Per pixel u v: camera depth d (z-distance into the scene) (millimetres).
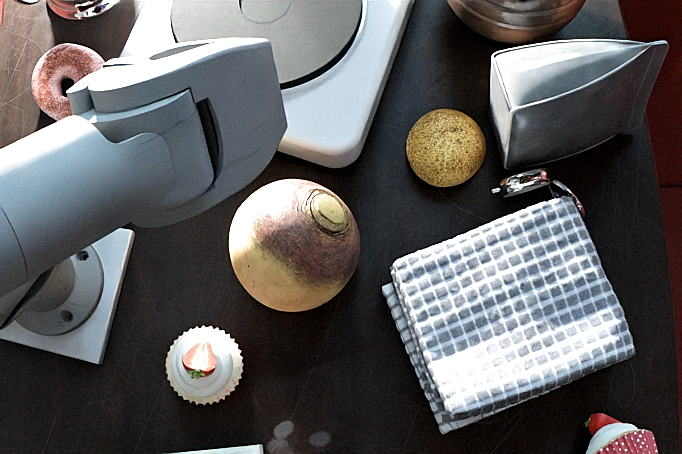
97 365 670
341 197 630
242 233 554
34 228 318
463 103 610
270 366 617
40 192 319
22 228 315
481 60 613
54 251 331
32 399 683
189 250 666
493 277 510
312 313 615
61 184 324
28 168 322
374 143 631
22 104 767
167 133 348
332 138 589
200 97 360
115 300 668
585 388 522
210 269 655
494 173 588
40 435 672
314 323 613
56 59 733
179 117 349
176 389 601
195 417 628
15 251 315
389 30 593
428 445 557
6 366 700
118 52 742
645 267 524
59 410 672
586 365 463
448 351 516
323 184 638
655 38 806
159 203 359
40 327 669
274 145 408
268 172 658
